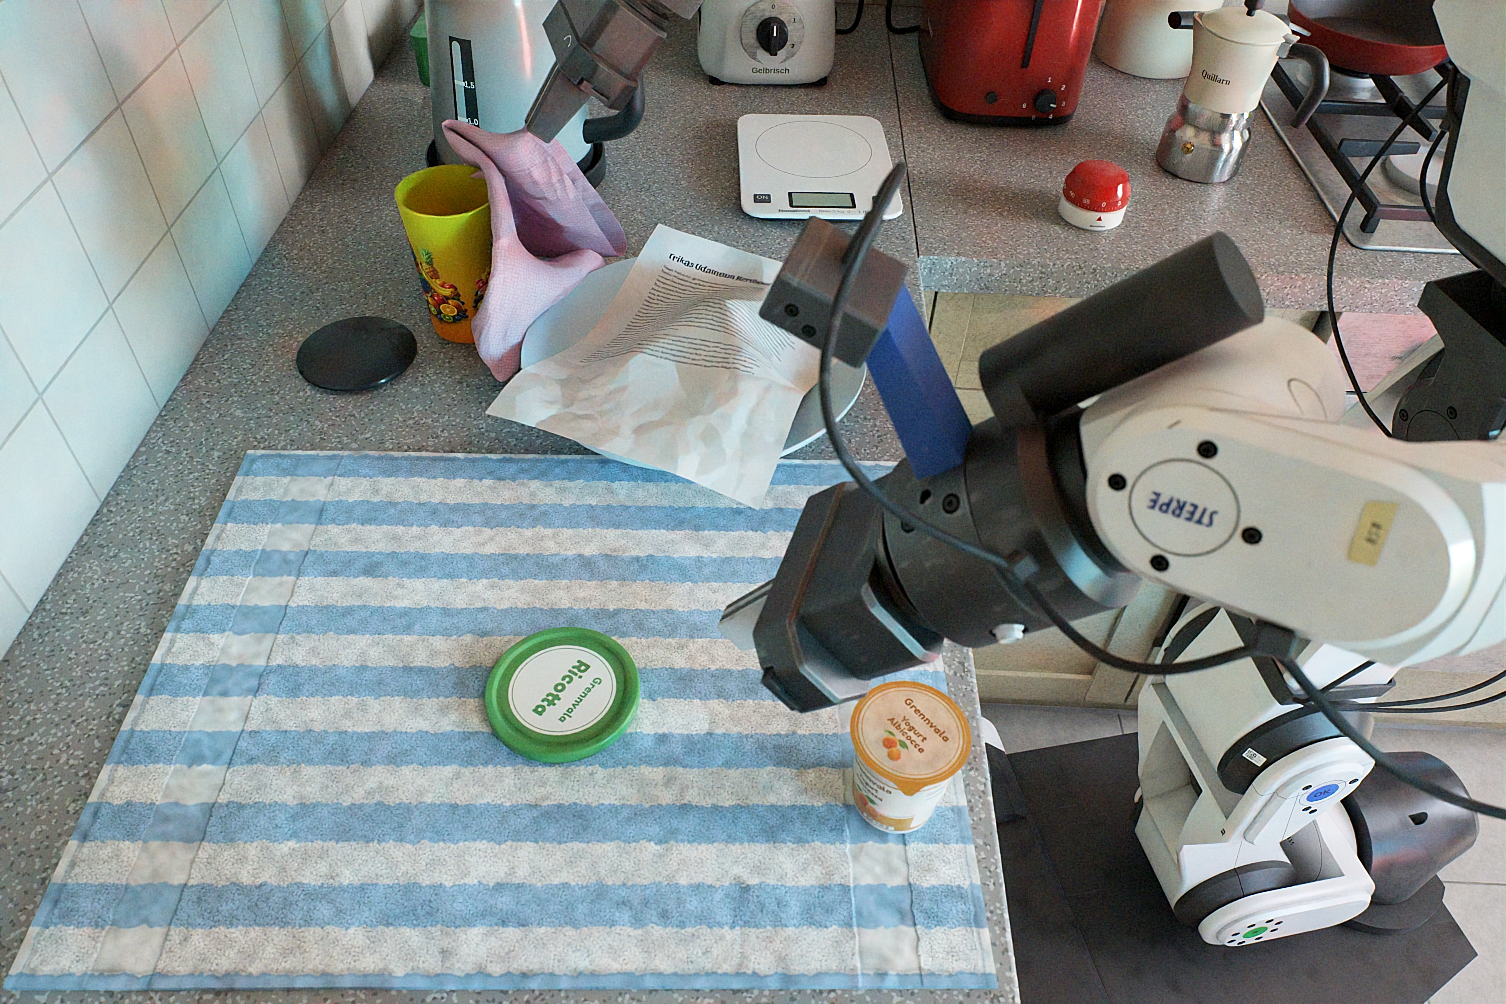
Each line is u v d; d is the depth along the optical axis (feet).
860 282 1.243
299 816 1.957
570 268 2.807
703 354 2.598
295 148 3.429
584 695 2.132
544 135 2.697
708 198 3.559
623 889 1.884
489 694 2.120
